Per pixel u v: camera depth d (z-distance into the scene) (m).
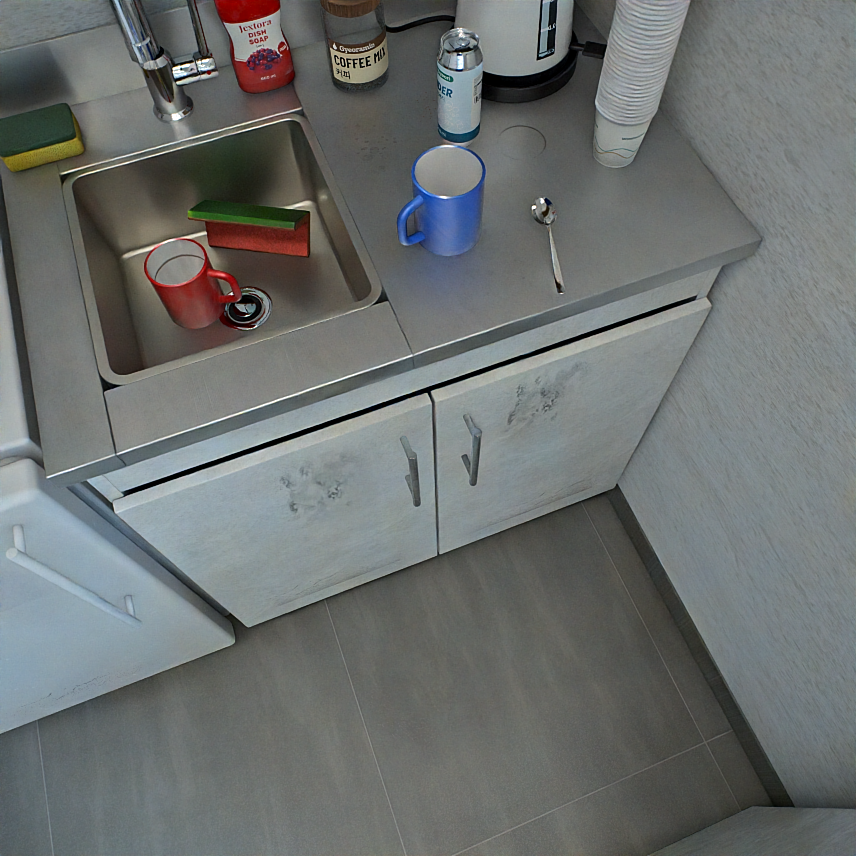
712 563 1.245
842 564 0.908
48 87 0.933
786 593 1.054
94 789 1.359
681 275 0.840
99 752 1.388
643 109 0.810
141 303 0.995
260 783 1.359
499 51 0.902
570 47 0.942
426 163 0.798
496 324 0.789
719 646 1.330
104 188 0.934
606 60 0.787
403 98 0.959
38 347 0.785
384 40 0.921
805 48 0.697
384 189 0.884
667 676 1.434
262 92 0.966
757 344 0.922
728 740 1.378
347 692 1.431
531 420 1.062
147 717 1.416
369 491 1.062
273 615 1.399
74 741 1.398
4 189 0.895
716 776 1.350
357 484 1.025
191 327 0.970
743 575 1.156
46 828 1.330
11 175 0.906
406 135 0.927
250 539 1.050
